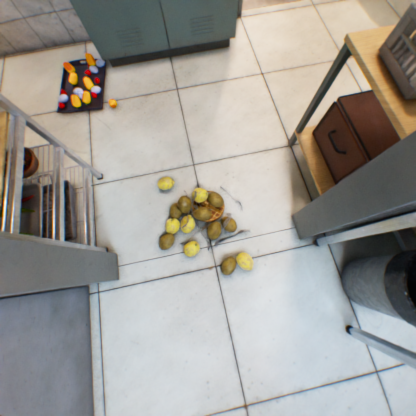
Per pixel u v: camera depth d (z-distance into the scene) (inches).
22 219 31.00
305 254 42.14
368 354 36.80
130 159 49.40
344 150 36.51
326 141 40.71
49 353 28.99
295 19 62.67
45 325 29.32
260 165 48.28
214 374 36.36
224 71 57.03
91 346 37.82
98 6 43.13
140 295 40.43
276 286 40.45
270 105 53.33
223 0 46.70
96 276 33.69
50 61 59.36
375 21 61.83
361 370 36.12
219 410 34.85
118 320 39.19
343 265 41.36
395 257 29.26
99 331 38.70
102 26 46.53
